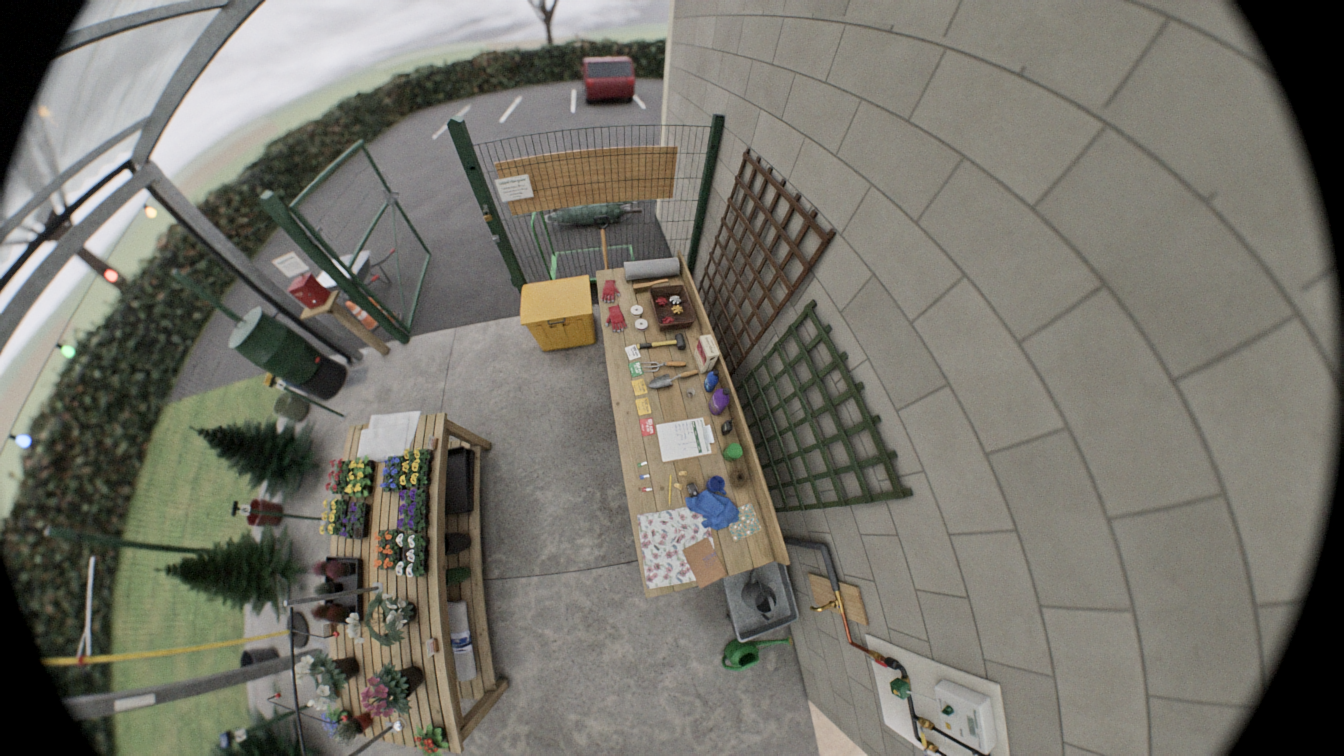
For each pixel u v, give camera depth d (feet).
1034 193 1.003
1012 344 1.407
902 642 2.302
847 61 2.014
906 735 1.752
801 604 4.789
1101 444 0.788
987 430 1.655
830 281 3.401
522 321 7.194
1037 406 1.243
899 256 2.317
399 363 8.239
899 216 2.191
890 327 2.608
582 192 6.059
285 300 5.019
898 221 2.219
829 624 3.837
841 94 2.289
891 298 2.528
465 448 6.102
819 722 3.942
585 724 3.989
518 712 3.961
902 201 2.106
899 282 2.389
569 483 6.851
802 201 3.543
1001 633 1.217
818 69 2.416
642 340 5.930
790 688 4.471
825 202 3.128
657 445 4.839
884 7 1.329
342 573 3.078
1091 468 0.838
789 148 3.456
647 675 4.690
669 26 6.086
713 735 3.941
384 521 3.968
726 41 3.901
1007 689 0.955
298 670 1.667
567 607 5.371
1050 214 0.945
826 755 3.439
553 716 4.017
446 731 2.350
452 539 4.715
